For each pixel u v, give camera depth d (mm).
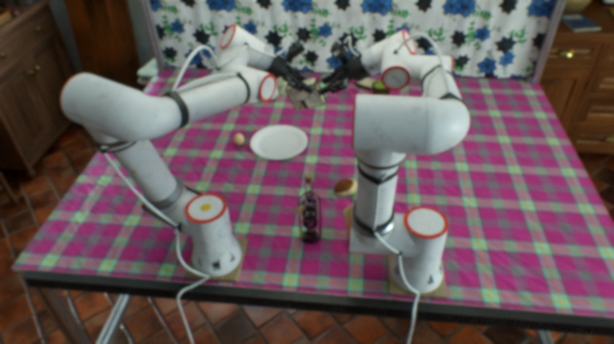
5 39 2741
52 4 3318
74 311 2291
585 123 2851
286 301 1320
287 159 1797
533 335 2124
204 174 1741
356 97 926
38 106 3066
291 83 1398
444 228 1204
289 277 1369
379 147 922
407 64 1248
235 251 1381
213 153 1838
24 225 2746
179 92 1072
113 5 3156
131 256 1446
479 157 1776
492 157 1774
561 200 1586
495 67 2198
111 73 3427
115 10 3173
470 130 1913
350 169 1741
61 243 1495
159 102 994
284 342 2130
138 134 979
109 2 3148
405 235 1213
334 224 1528
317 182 1690
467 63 2215
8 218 2797
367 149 935
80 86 1007
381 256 1420
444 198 1608
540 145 1824
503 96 2108
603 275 1346
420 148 908
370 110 900
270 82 1286
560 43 2554
